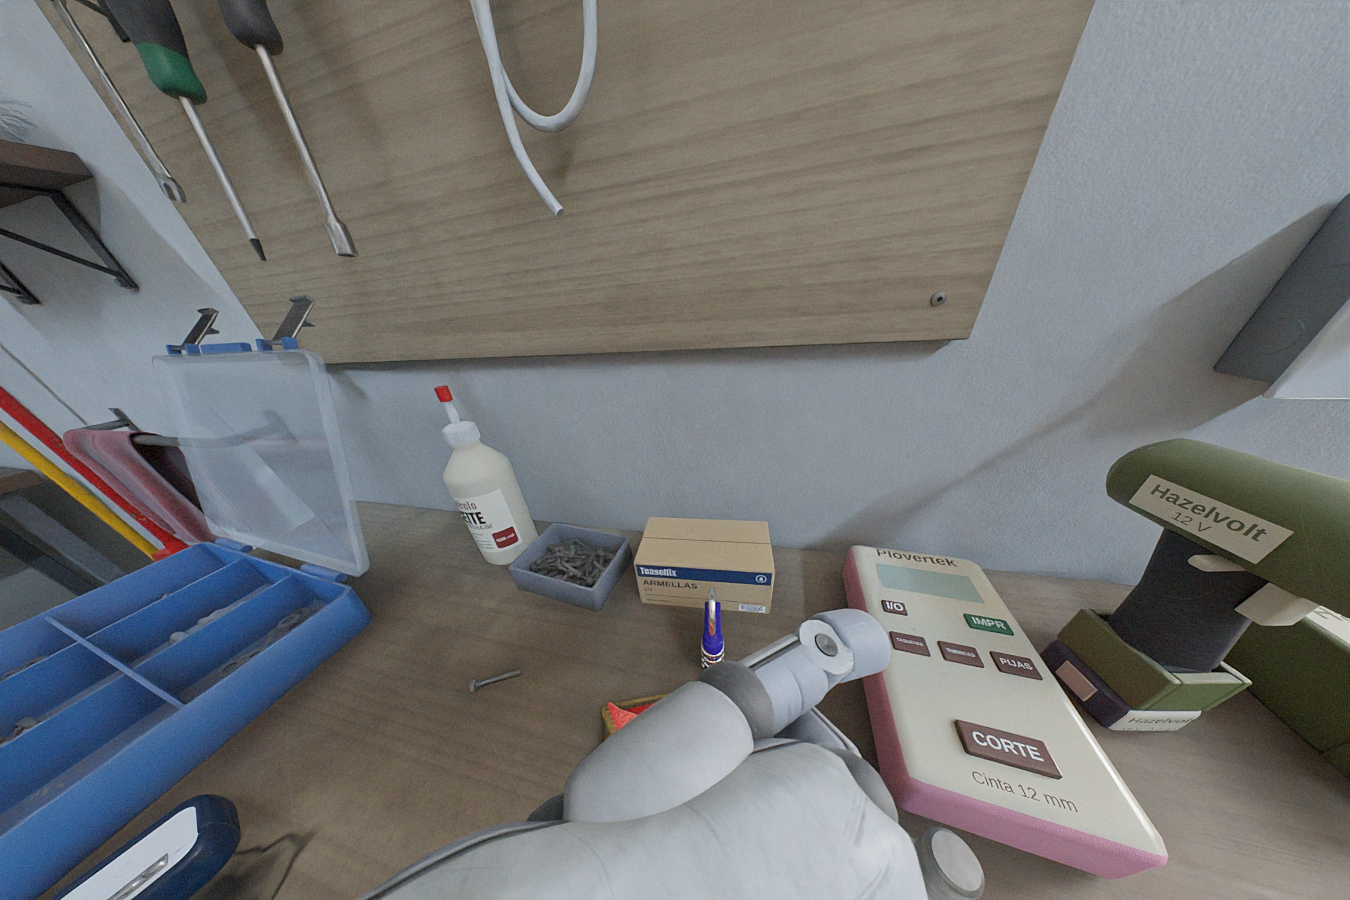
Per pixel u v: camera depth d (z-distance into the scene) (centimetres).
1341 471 24.4
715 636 24.2
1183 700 19.1
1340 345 18.1
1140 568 31.7
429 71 24.0
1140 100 18.3
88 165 37.2
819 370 29.6
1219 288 21.2
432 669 28.8
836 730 7.1
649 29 20.3
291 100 27.2
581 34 21.1
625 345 31.1
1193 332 22.5
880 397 29.5
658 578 30.7
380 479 55.0
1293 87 17.0
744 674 6.9
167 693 24.0
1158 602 18.8
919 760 17.4
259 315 40.4
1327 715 19.5
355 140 27.6
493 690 26.8
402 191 28.8
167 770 22.3
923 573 27.8
